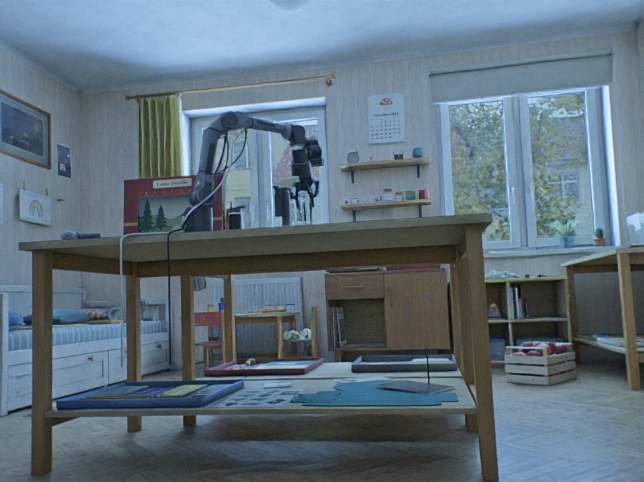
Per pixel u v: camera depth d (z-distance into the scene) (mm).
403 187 4770
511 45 4697
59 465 1983
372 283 4326
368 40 4583
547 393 3053
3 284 4271
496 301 4558
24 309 4403
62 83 5113
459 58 4763
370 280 4330
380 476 1702
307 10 4085
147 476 1801
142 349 4477
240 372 2627
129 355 2489
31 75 4716
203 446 2157
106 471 1879
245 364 2960
